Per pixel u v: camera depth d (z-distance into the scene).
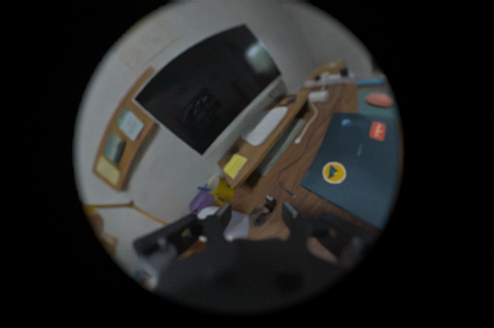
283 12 0.306
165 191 0.410
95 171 0.185
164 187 0.403
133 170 0.309
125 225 0.310
